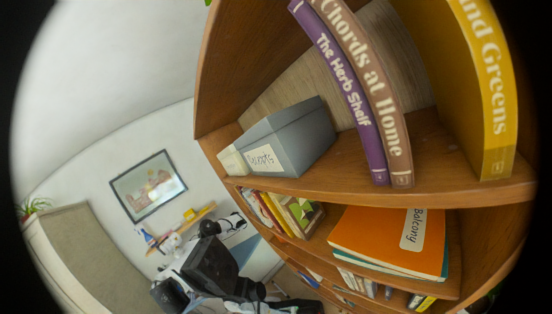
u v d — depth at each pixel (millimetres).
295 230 395
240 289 498
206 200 1174
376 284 238
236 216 866
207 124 532
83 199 474
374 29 182
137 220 753
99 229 493
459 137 68
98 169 615
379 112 85
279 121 234
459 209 133
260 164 342
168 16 350
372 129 100
